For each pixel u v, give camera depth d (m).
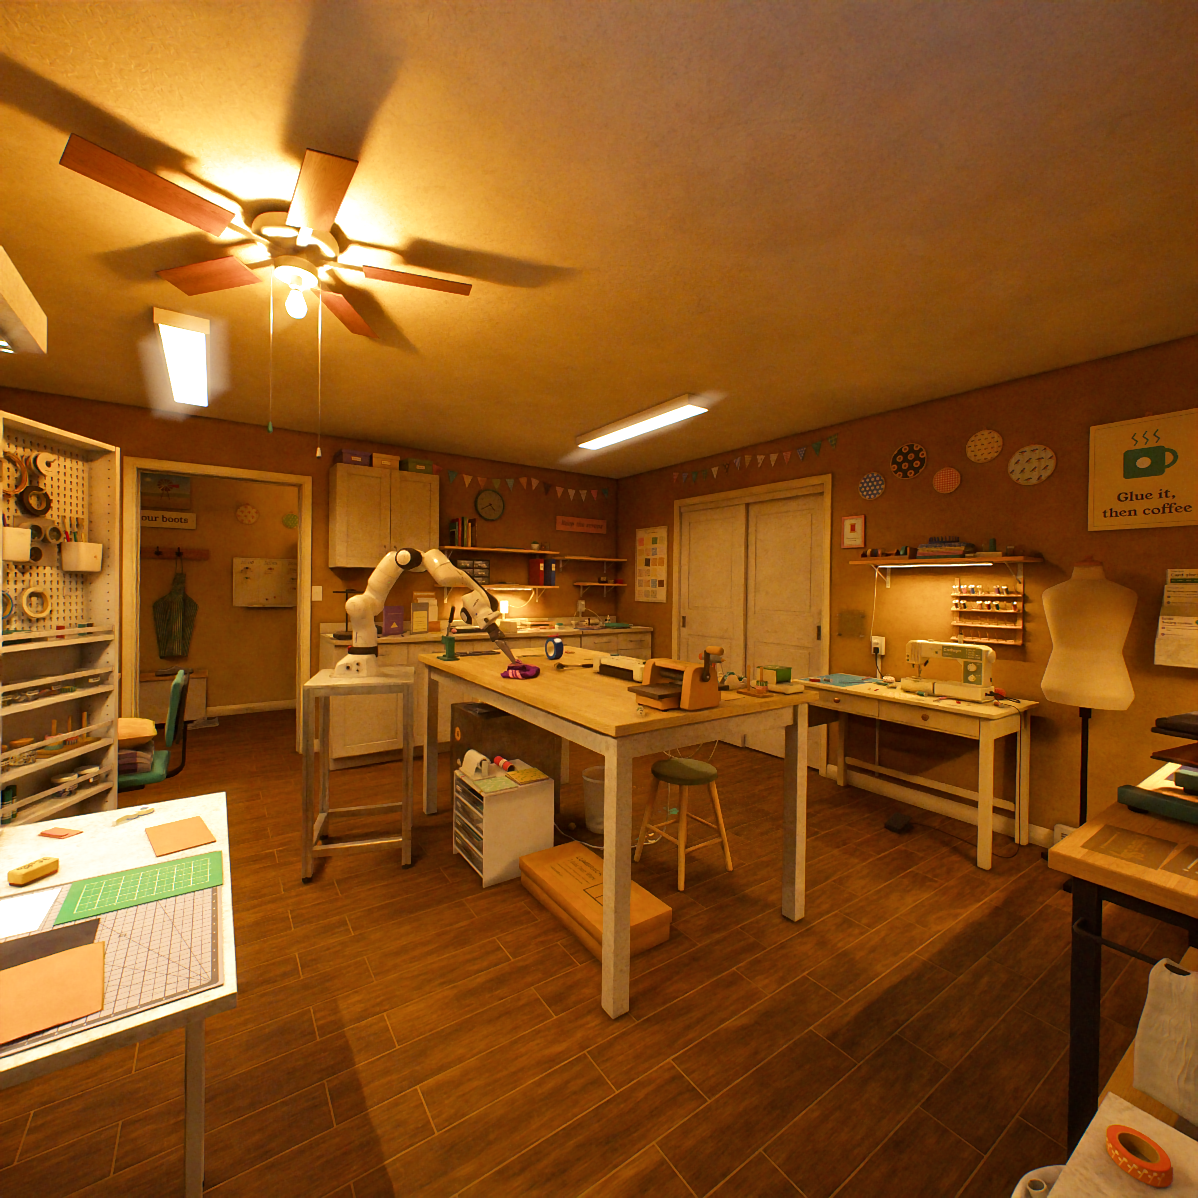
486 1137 1.314
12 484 1.742
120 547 3.615
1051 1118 1.381
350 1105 1.389
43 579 1.852
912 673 3.401
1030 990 1.823
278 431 4.113
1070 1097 1.090
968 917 2.226
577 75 1.236
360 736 3.899
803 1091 1.445
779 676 2.177
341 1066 1.501
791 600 4.191
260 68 1.230
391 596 4.591
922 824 3.104
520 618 5.229
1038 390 2.890
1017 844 2.875
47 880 1.006
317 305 2.281
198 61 1.215
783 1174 1.241
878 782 3.559
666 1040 1.602
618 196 1.618
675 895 2.355
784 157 1.463
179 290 2.177
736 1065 1.521
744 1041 1.602
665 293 2.150
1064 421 2.801
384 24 1.129
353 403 3.523
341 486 4.069
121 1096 1.405
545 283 2.090
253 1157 1.261
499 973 1.868
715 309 2.268
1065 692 2.508
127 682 3.634
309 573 4.229
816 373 2.927
